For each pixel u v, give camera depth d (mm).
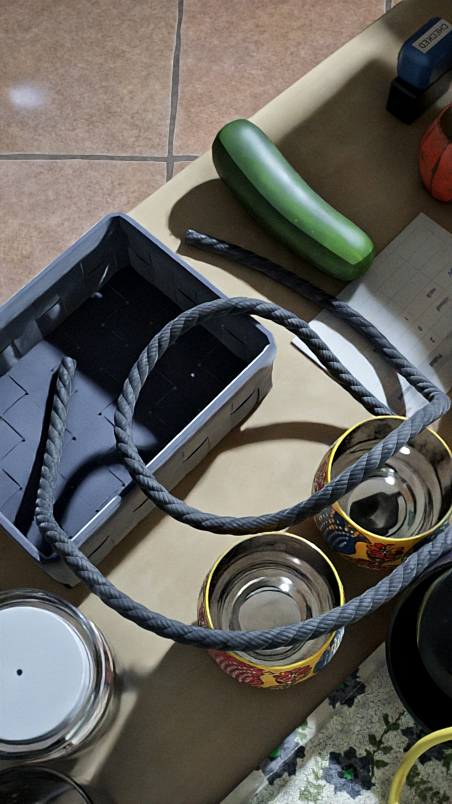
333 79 735
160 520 598
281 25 1931
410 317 650
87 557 560
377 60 743
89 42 1919
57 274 599
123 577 584
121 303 657
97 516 527
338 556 588
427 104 712
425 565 502
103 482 605
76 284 630
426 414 520
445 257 669
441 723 520
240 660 482
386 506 594
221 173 660
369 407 602
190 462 593
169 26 1933
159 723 550
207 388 630
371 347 642
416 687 533
